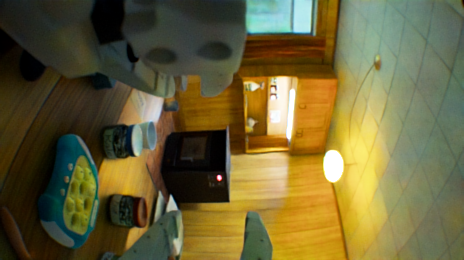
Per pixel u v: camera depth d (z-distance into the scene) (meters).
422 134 1.192
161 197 2.506
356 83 2.339
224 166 2.707
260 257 0.087
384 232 1.695
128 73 0.081
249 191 3.317
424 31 1.045
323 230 2.809
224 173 2.653
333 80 2.836
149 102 0.735
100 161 0.443
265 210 3.106
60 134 0.314
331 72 2.933
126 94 0.574
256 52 2.923
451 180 0.844
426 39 1.038
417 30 1.130
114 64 0.072
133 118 0.616
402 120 1.465
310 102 3.061
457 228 0.725
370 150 2.066
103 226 0.431
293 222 2.946
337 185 3.042
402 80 1.426
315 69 2.992
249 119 3.477
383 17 1.587
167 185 2.821
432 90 1.044
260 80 3.248
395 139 1.584
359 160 2.337
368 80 2.042
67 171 0.290
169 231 0.106
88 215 0.333
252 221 0.108
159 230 0.101
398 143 1.537
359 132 2.331
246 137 3.849
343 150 2.825
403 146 1.459
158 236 0.097
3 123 0.180
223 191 2.842
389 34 1.537
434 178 1.034
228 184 2.828
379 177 1.868
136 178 0.619
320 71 2.958
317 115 3.178
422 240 1.099
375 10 1.707
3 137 0.179
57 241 0.261
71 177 0.294
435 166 1.029
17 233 0.174
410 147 1.355
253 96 3.402
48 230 0.241
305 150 3.560
